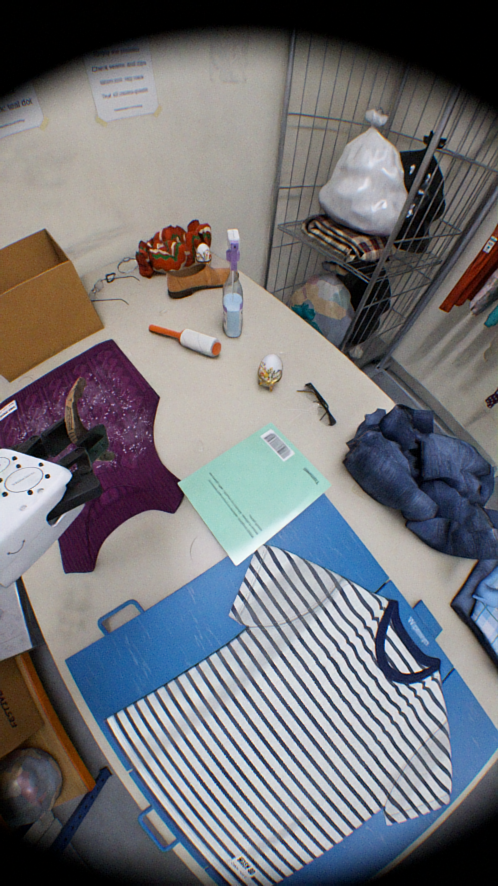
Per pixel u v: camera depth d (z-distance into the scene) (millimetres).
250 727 318
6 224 538
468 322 1137
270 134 701
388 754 292
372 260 894
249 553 407
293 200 1021
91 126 452
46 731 738
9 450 187
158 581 420
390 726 312
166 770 283
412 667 354
